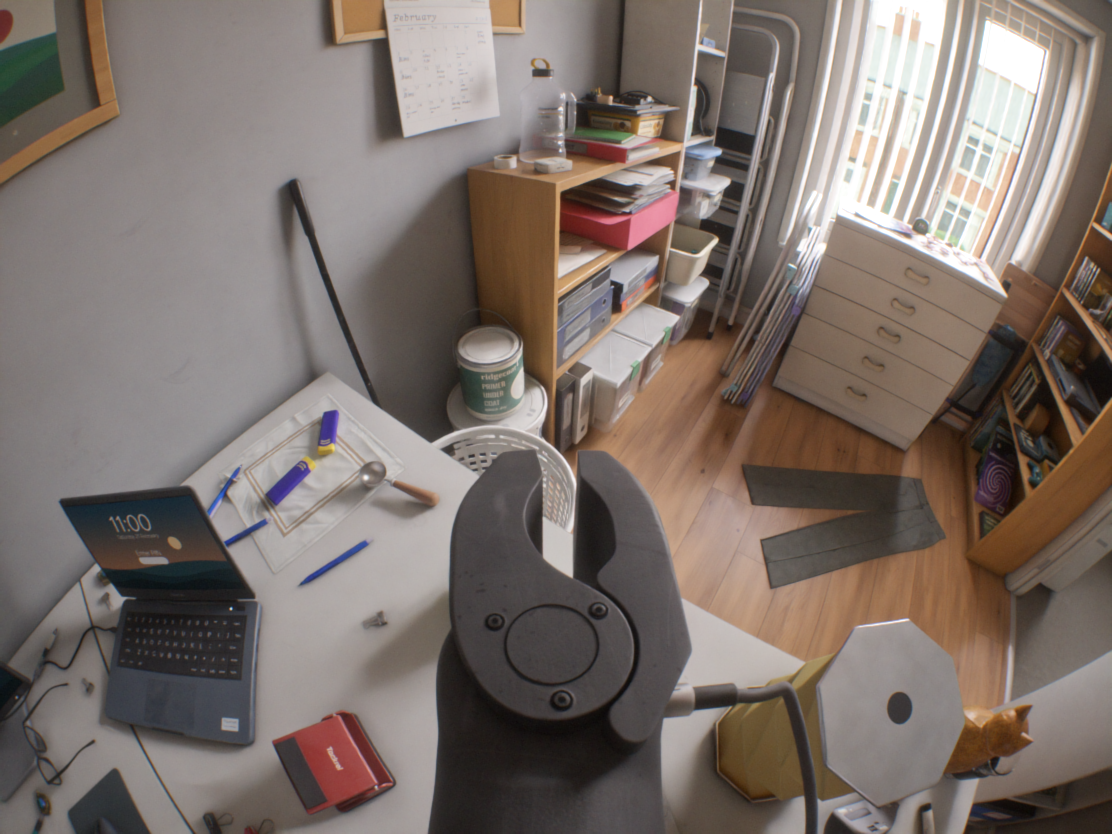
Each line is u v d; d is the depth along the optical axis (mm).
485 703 96
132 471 591
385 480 697
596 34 1129
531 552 128
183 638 461
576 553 189
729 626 552
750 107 1496
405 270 1028
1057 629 955
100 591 486
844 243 1412
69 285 386
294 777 323
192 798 304
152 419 607
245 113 523
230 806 316
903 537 1399
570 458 1701
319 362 924
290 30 493
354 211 825
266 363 801
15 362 329
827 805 350
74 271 386
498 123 1031
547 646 101
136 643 432
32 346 353
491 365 1067
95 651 407
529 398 1275
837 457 1712
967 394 1712
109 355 493
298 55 536
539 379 1349
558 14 961
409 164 880
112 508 408
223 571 492
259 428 796
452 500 700
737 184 1857
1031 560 1062
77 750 269
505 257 1122
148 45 311
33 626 388
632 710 85
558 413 1440
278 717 426
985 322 1173
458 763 85
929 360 1419
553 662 97
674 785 401
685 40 1110
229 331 697
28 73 159
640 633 104
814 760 262
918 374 1483
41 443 402
